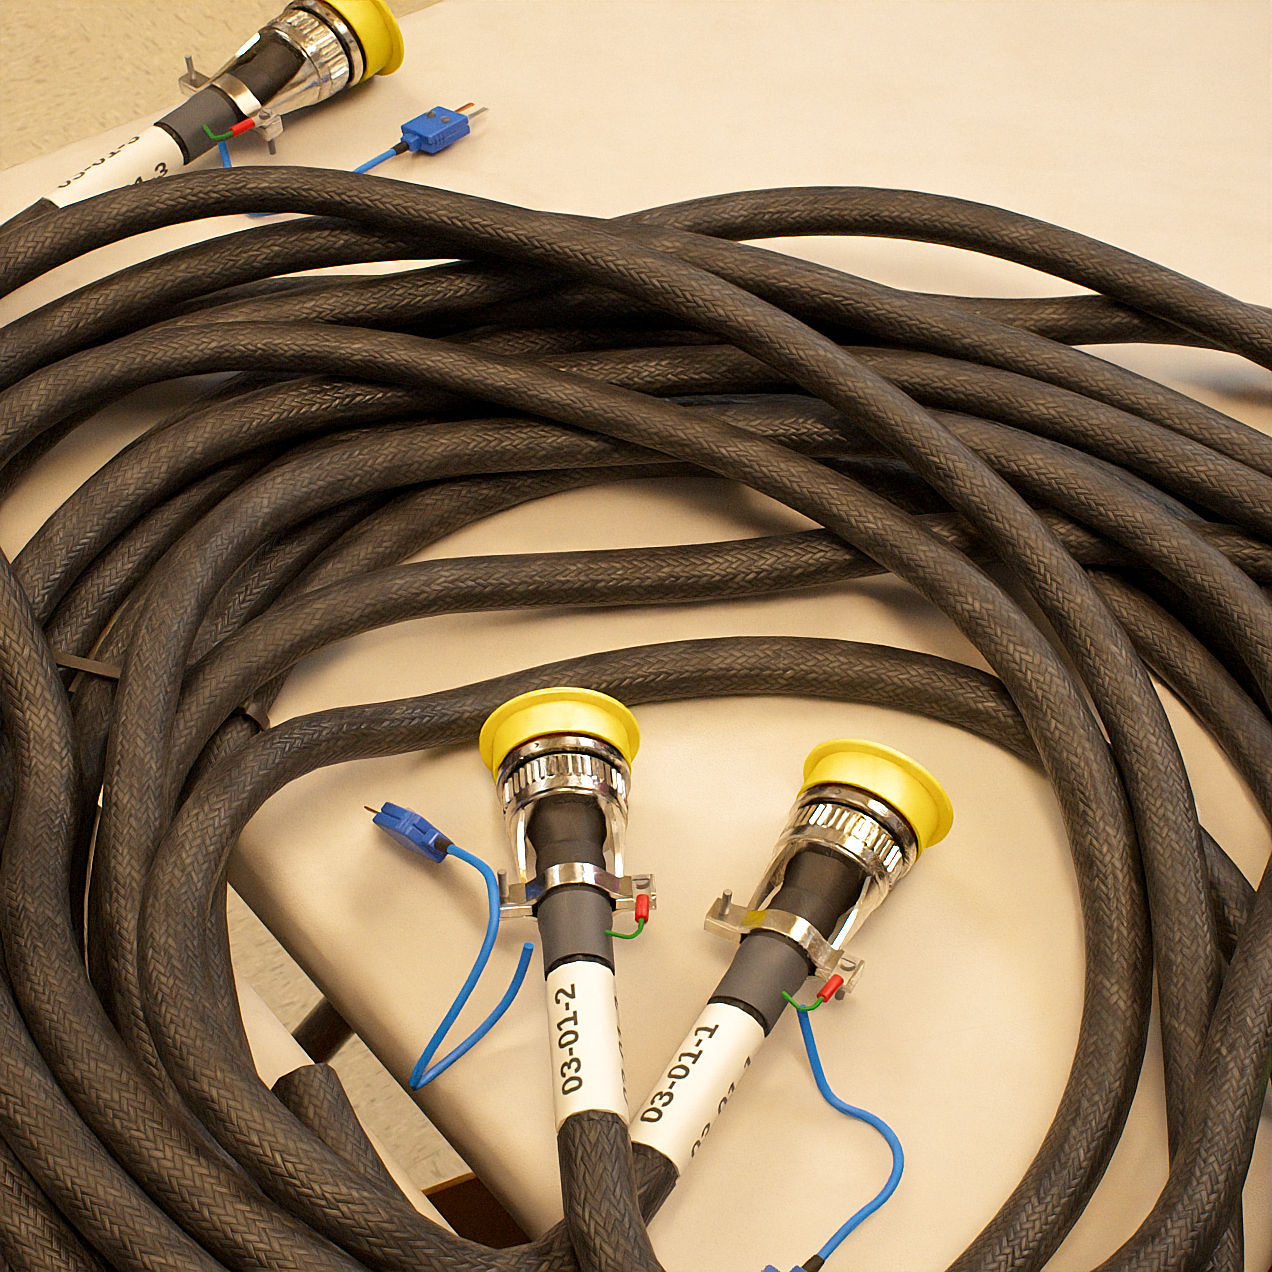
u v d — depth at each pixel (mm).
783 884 817
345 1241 695
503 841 854
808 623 920
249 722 859
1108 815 840
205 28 2247
